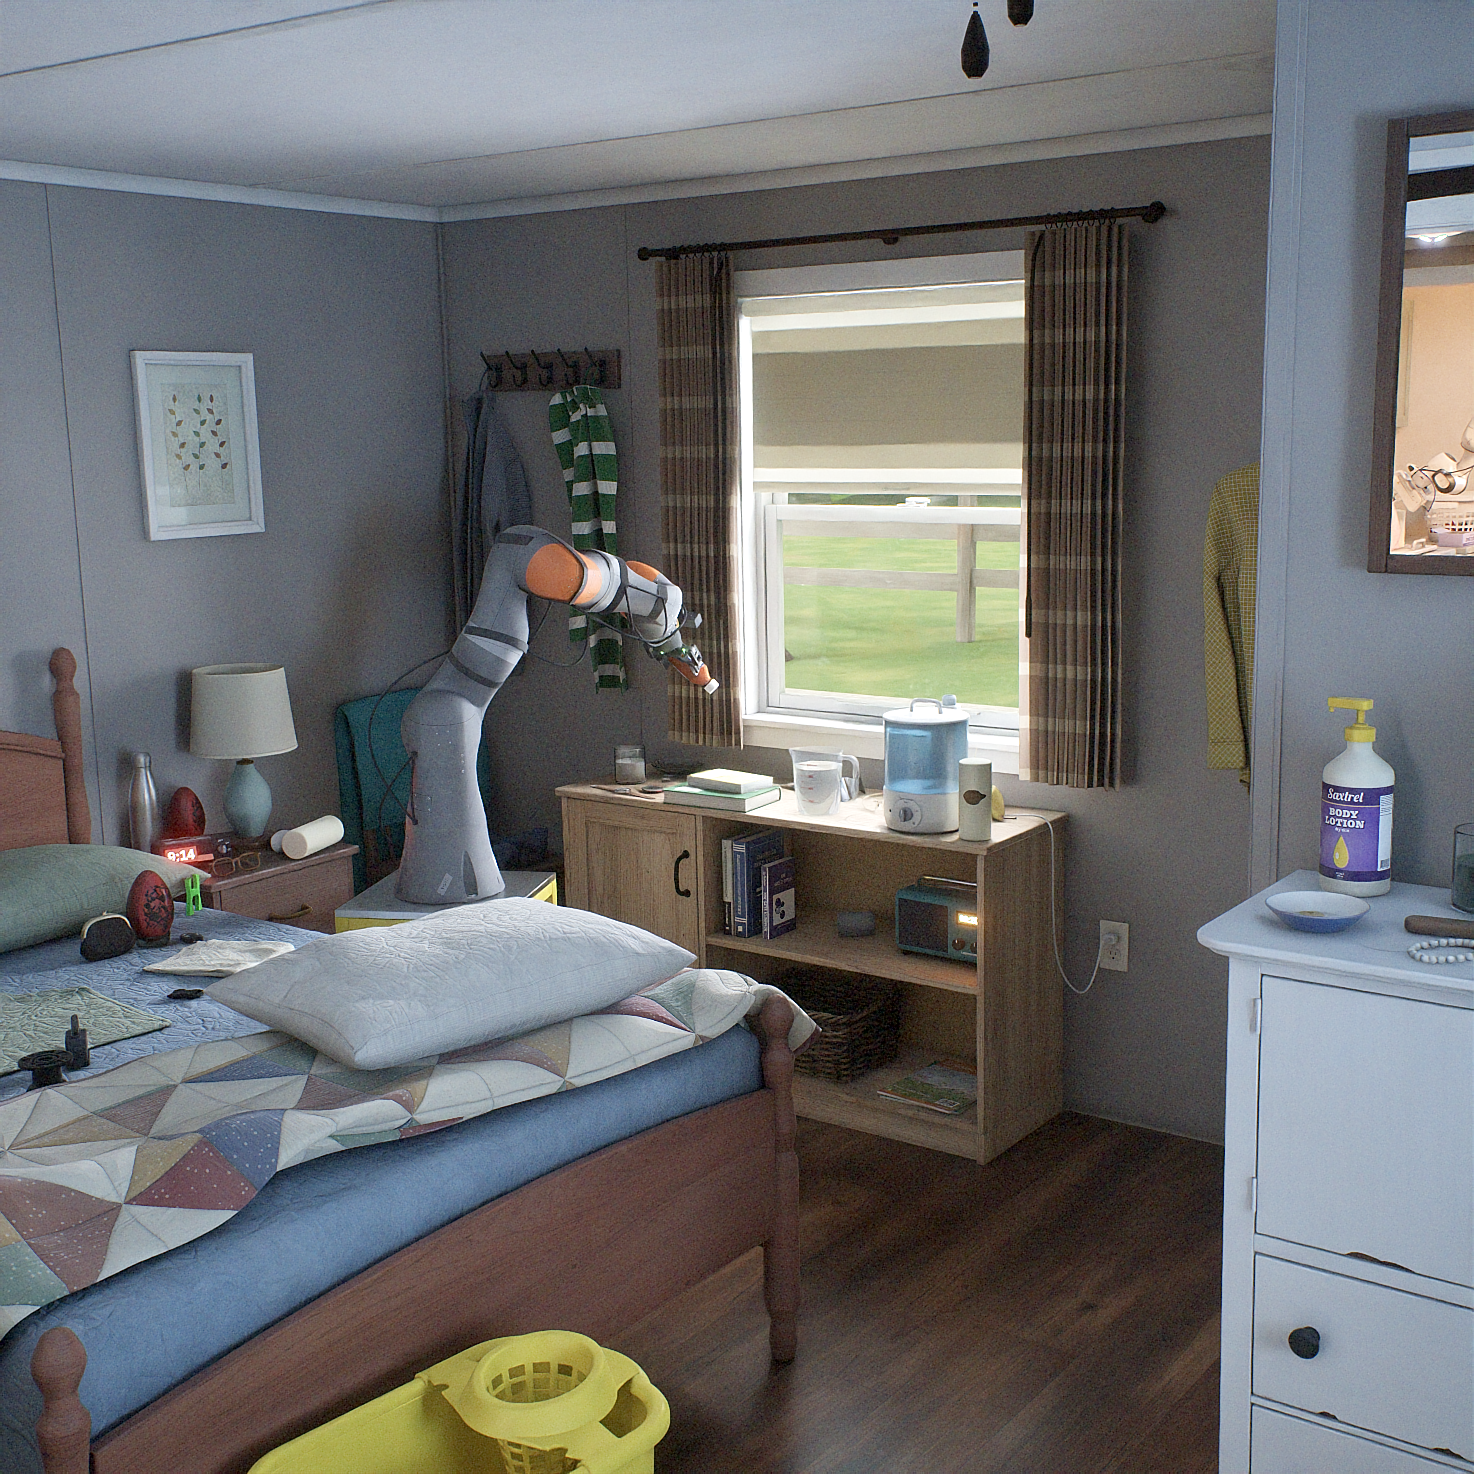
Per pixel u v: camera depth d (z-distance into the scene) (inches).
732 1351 129.76
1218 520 150.61
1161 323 155.33
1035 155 159.18
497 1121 108.26
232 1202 94.92
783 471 180.99
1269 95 139.26
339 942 117.58
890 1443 118.02
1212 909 160.75
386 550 199.19
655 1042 117.06
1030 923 163.55
